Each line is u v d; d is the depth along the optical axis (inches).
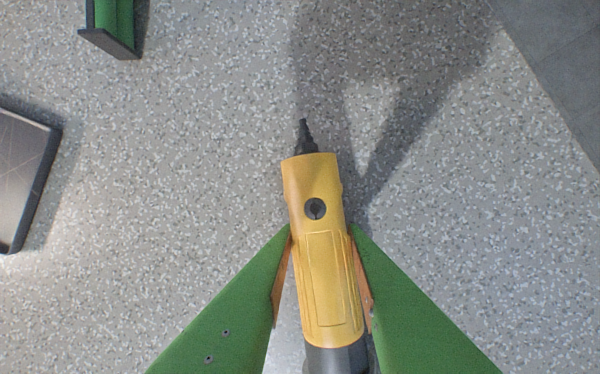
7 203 7.53
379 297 3.73
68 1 7.50
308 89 7.09
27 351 7.67
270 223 7.19
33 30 7.57
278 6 7.13
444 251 6.91
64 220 7.56
